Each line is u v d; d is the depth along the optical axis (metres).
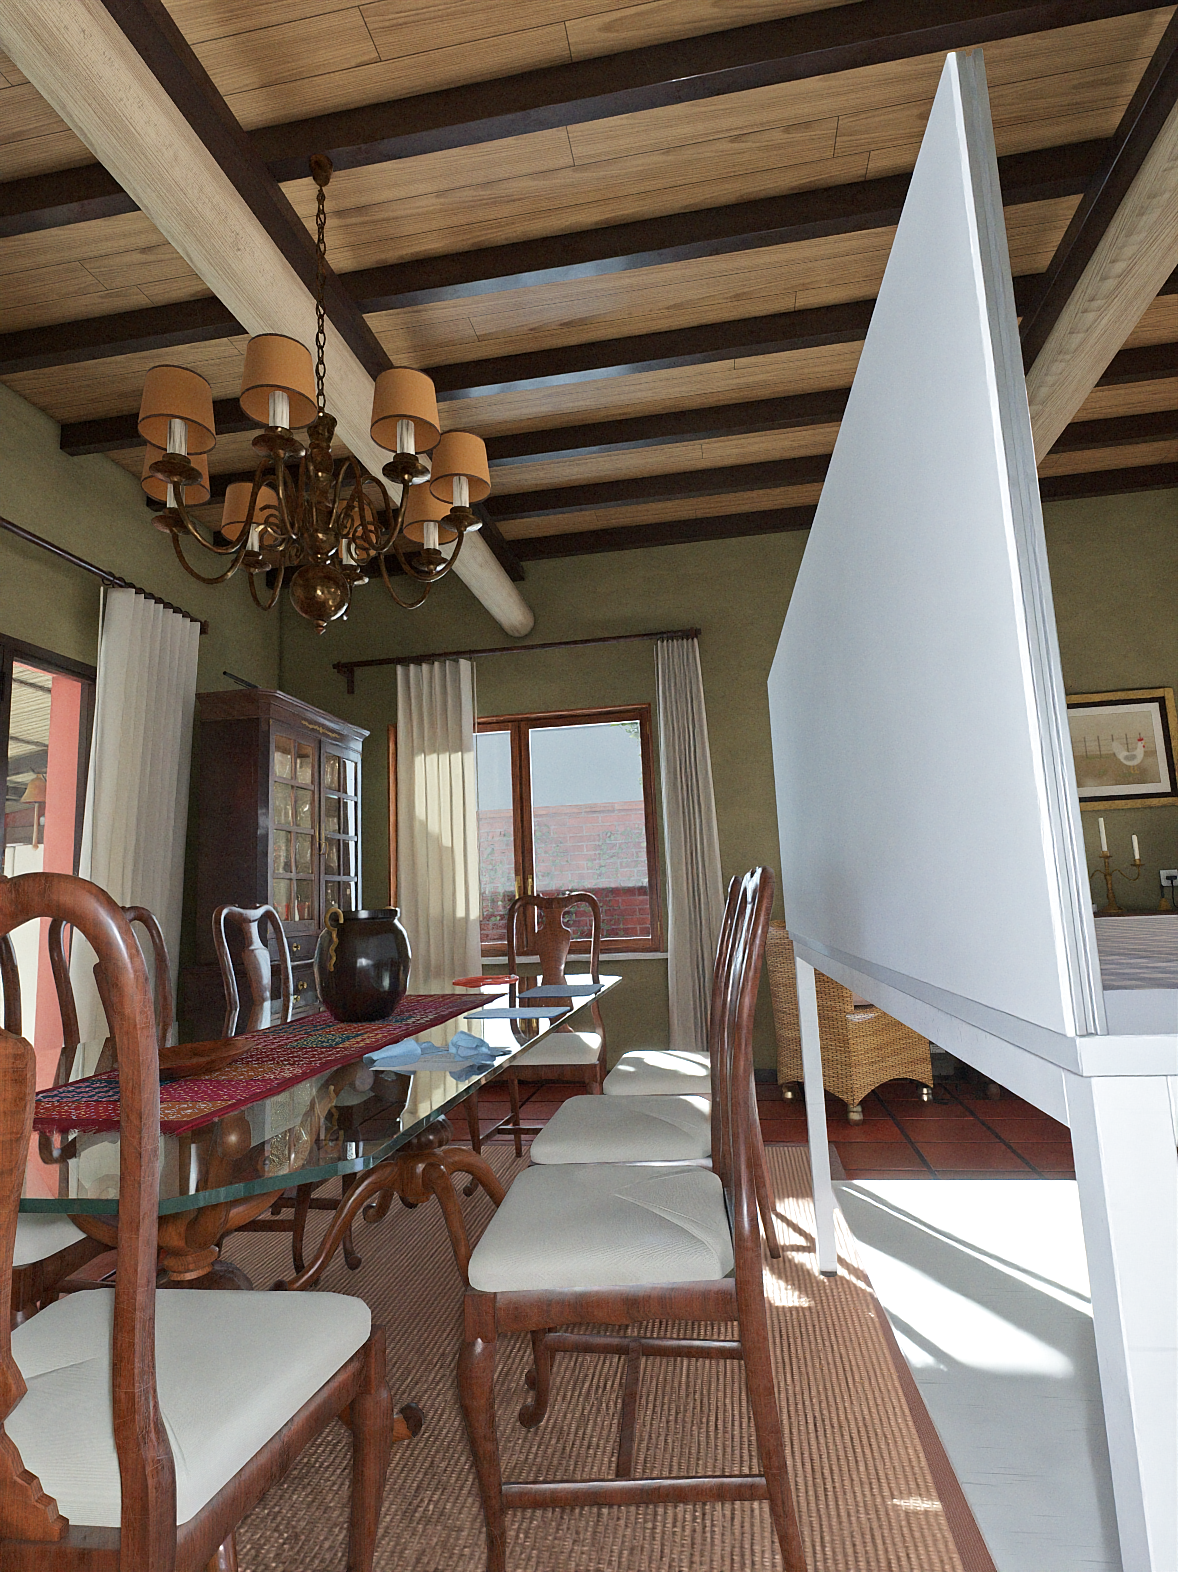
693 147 2.499
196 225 2.035
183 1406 0.873
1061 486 4.595
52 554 3.641
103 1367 0.948
